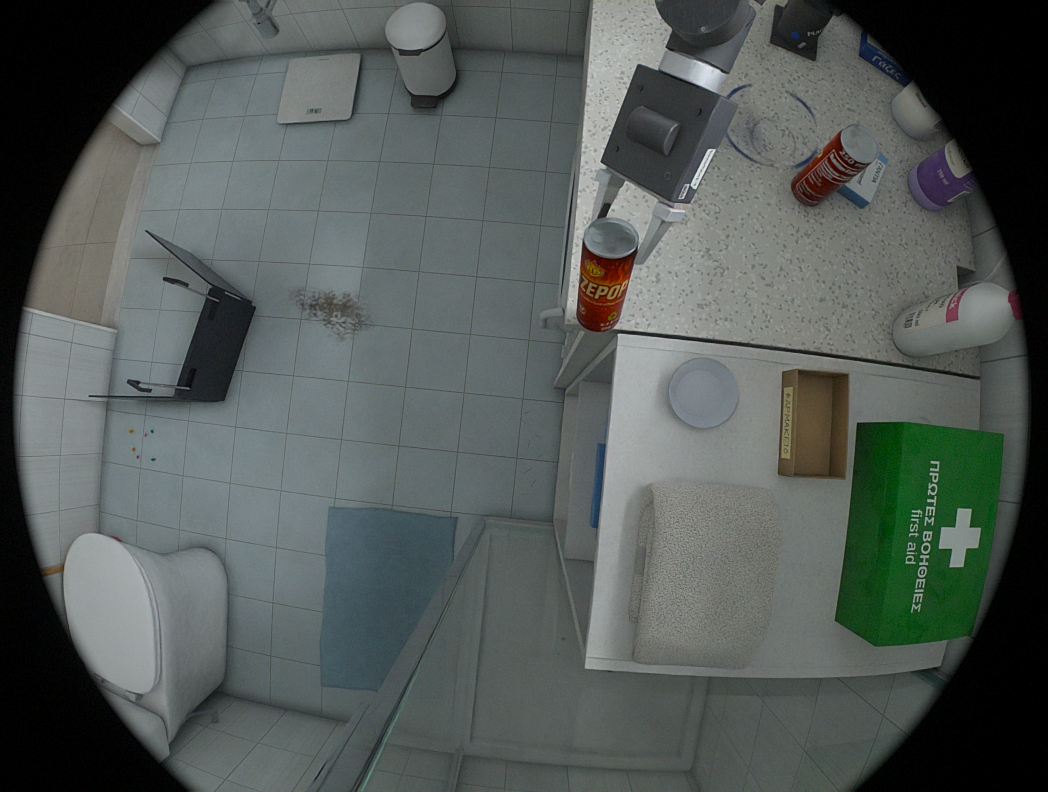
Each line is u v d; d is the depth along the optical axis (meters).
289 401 1.485
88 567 1.013
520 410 1.465
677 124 0.329
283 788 1.071
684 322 0.565
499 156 1.508
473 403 1.470
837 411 0.541
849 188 0.548
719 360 0.561
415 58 1.309
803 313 0.561
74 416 1.353
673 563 0.499
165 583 1.116
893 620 0.458
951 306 0.454
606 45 0.586
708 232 0.569
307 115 1.510
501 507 1.452
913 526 0.462
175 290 1.516
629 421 0.560
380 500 1.463
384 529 1.453
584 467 0.986
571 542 0.979
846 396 0.524
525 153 1.506
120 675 0.997
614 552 0.553
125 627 1.003
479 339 1.479
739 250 0.567
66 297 1.531
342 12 1.359
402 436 1.471
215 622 1.377
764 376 0.559
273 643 1.448
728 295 0.565
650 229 0.387
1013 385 0.484
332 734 1.352
